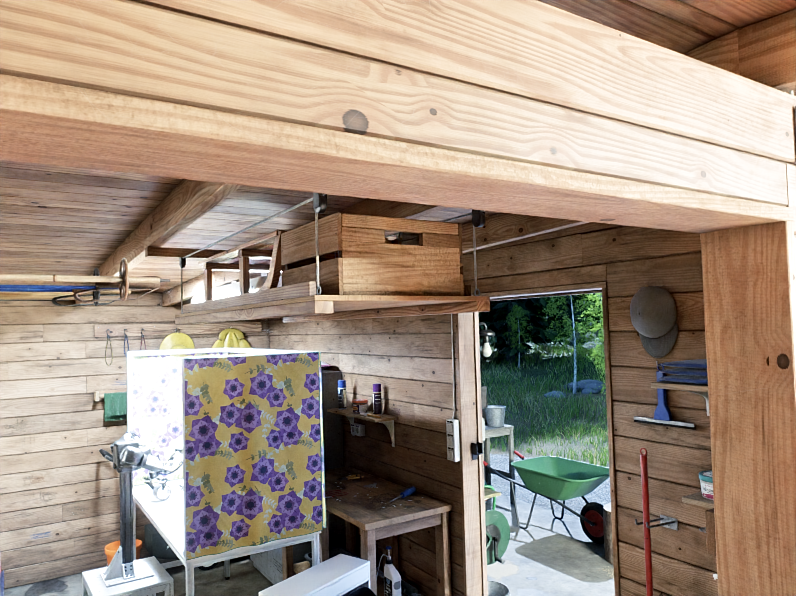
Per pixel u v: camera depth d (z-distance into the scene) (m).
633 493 2.384
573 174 0.733
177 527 3.362
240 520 3.033
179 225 1.982
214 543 2.938
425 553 3.566
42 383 4.698
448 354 3.383
